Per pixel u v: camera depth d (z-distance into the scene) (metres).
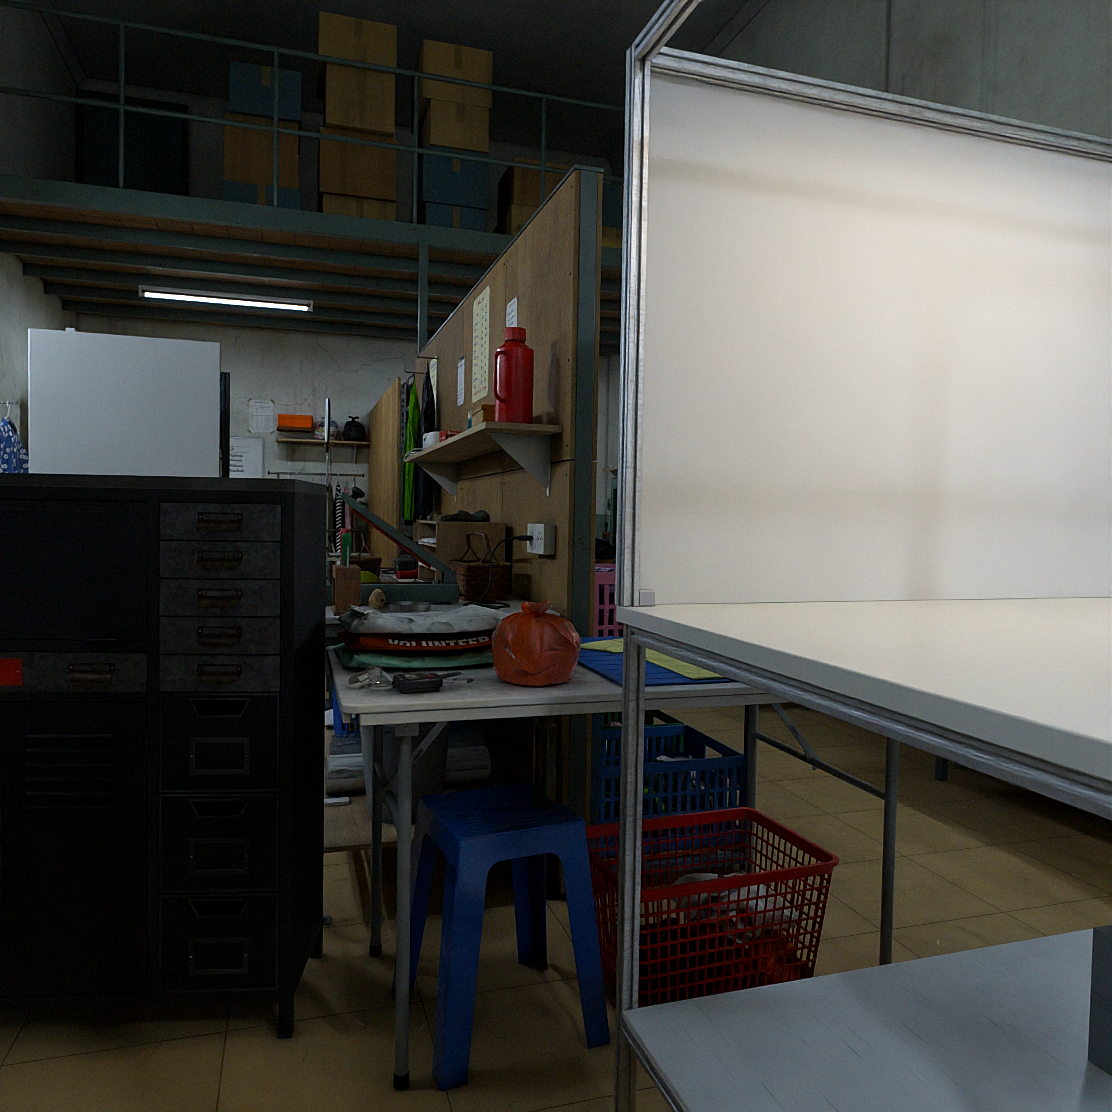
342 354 8.250
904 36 4.732
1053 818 3.114
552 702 1.555
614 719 3.383
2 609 1.654
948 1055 1.349
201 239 5.346
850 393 1.596
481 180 5.870
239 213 4.869
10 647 1.656
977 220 1.671
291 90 5.523
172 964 1.705
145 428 3.916
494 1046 1.717
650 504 1.479
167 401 3.941
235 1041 1.717
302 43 6.894
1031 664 0.921
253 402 8.024
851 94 1.544
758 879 1.860
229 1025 1.770
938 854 2.756
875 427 1.616
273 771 1.708
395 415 6.266
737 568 1.537
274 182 4.936
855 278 1.589
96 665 1.671
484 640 1.814
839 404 1.590
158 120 7.661
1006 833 2.954
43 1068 1.624
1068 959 1.655
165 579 1.676
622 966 1.455
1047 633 1.188
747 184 1.512
